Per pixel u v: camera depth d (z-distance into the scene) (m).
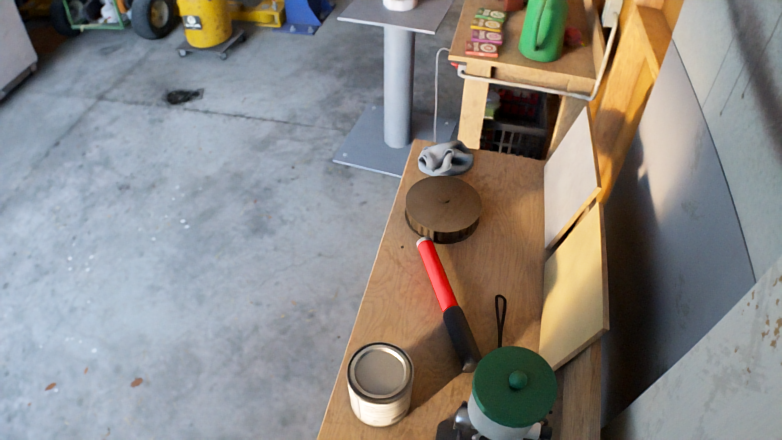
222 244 2.234
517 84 1.749
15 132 2.832
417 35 3.557
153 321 1.949
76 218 2.328
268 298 2.045
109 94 3.085
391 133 2.611
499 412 0.541
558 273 0.991
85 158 2.643
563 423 0.826
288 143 2.715
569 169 1.119
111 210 2.368
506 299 1.027
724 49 0.703
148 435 1.622
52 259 2.146
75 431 1.603
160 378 1.779
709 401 0.504
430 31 1.964
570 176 1.100
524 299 1.027
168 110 2.940
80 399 1.692
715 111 0.722
